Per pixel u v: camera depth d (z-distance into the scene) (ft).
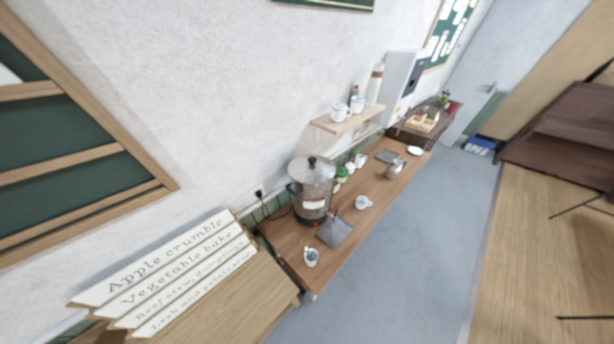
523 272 4.928
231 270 2.391
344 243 2.883
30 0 0.771
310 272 2.537
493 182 7.822
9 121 0.877
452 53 6.479
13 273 1.222
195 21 1.177
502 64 7.105
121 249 1.673
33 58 0.807
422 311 4.222
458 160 9.105
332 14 1.906
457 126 9.287
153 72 1.168
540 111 7.776
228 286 2.331
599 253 5.374
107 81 1.050
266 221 3.192
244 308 2.151
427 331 3.944
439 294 4.497
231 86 1.570
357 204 3.334
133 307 1.772
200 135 1.613
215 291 2.278
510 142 8.511
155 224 1.781
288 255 2.722
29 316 1.435
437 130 5.247
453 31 5.043
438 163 8.882
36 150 0.985
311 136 2.906
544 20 5.900
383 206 3.492
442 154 9.525
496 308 4.284
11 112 0.868
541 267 5.037
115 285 1.634
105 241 1.533
